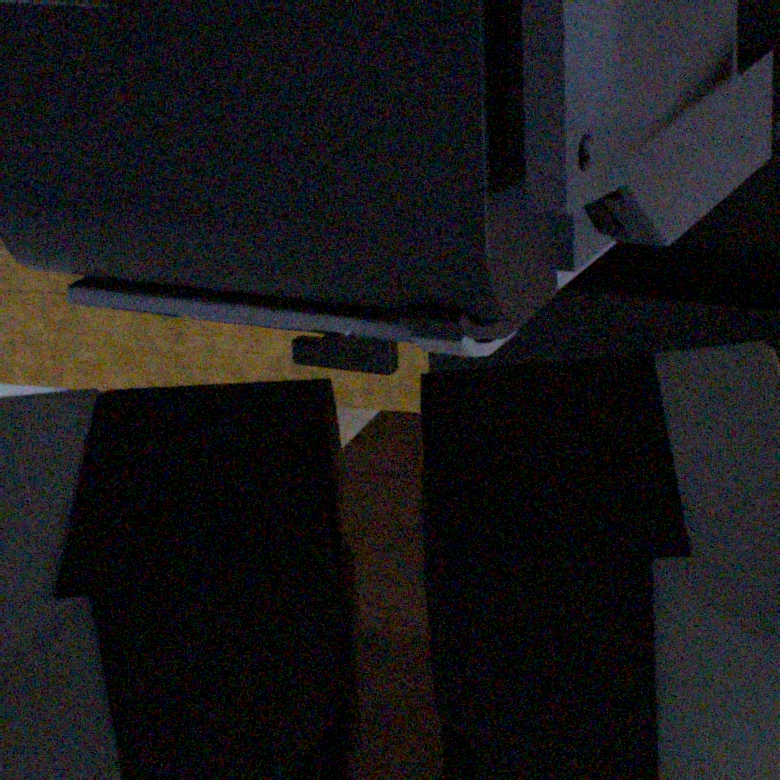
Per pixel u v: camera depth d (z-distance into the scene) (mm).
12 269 457
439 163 239
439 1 233
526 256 251
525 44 230
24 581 82
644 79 241
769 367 90
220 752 85
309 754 85
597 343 355
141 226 259
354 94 241
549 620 82
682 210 270
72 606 80
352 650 96
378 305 255
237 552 83
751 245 354
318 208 248
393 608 1574
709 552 80
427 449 91
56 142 260
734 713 78
